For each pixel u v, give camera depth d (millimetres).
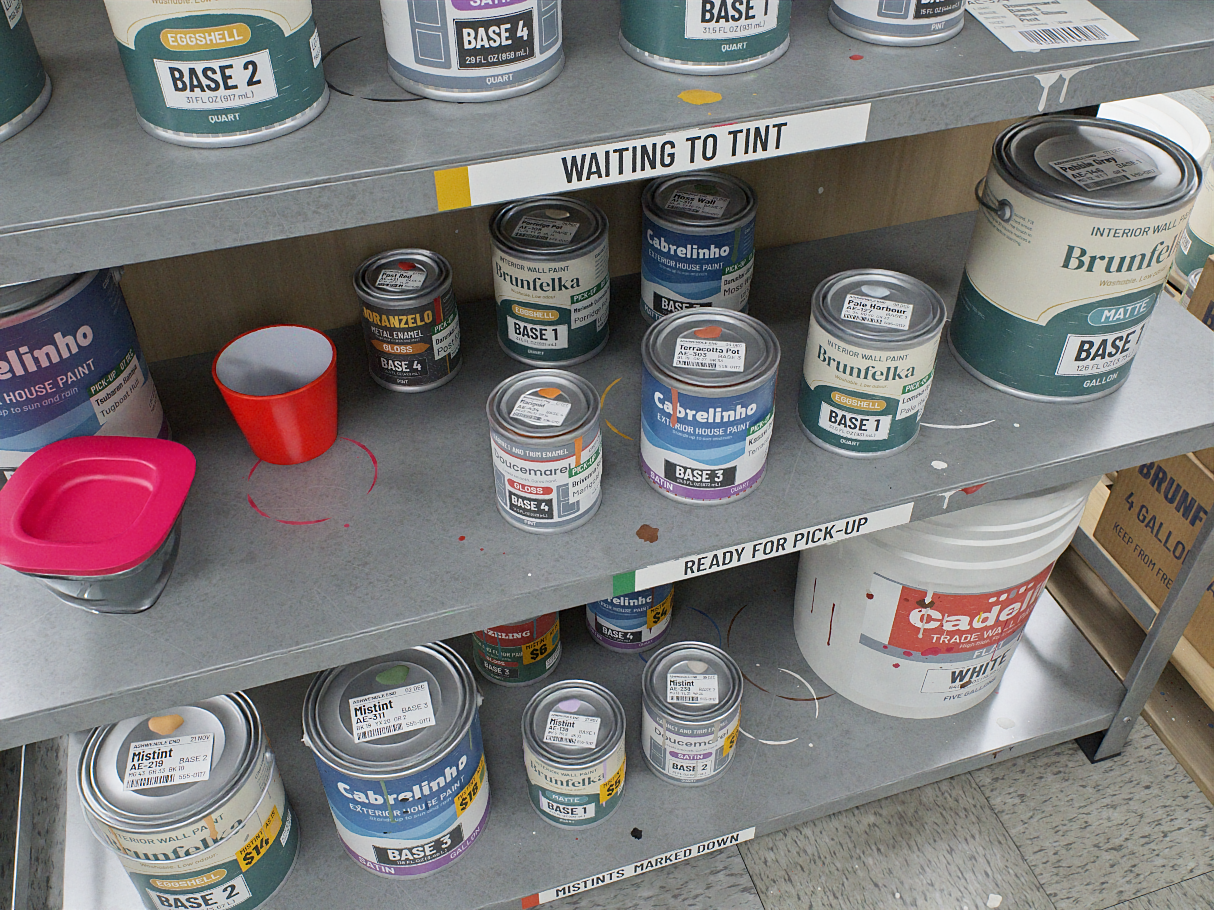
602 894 1260
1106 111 1626
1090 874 1275
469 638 1400
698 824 1213
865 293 932
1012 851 1296
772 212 1196
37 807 1343
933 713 1304
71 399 847
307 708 1097
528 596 857
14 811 1340
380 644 840
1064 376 991
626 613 1332
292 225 602
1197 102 2712
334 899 1153
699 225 1012
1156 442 983
